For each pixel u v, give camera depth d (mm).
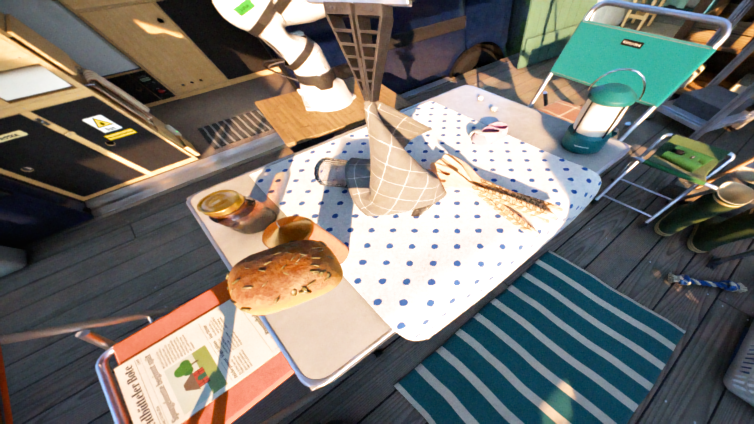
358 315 402
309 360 364
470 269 441
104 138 1321
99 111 1243
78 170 1347
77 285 1129
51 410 850
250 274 238
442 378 879
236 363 553
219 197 445
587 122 555
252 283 232
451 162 557
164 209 1401
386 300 408
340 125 835
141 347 581
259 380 536
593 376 875
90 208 1415
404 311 396
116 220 1357
